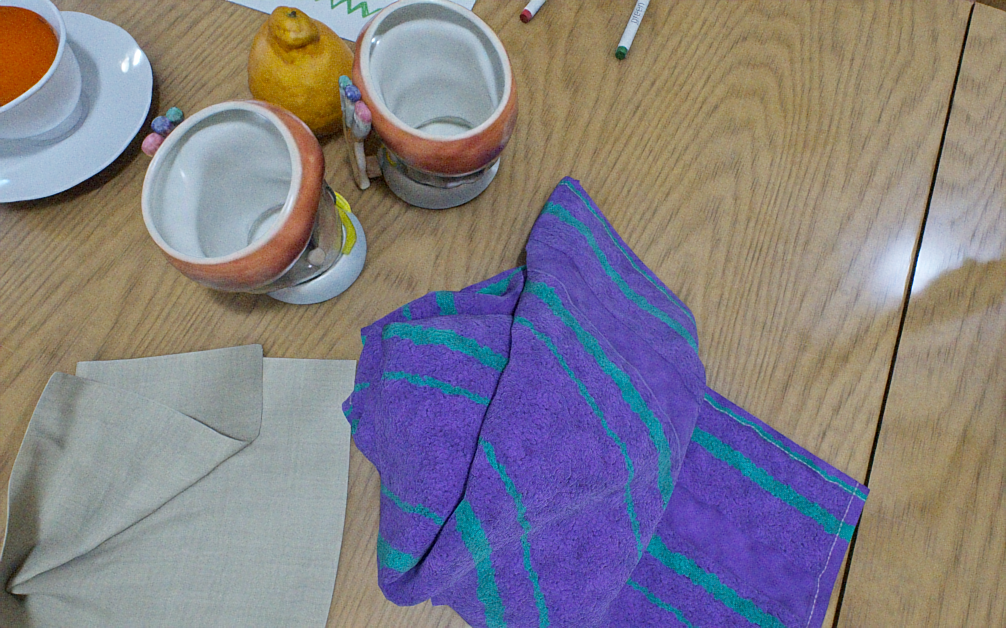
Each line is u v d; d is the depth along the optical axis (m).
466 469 0.230
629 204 0.353
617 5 0.406
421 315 0.289
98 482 0.286
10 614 0.254
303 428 0.301
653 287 0.327
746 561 0.283
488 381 0.249
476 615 0.248
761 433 0.305
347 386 0.309
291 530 0.285
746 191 0.359
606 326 0.281
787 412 0.314
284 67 0.303
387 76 0.293
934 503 0.301
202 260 0.235
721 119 0.377
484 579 0.242
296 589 0.276
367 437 0.260
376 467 0.269
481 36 0.282
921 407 0.317
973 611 0.284
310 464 0.295
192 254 0.266
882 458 0.307
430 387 0.242
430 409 0.239
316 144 0.252
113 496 0.278
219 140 0.262
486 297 0.293
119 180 0.347
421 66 0.307
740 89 0.385
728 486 0.296
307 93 0.311
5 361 0.309
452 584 0.223
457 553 0.212
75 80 0.326
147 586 0.268
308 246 0.271
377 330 0.282
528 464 0.224
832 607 0.283
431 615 0.275
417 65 0.306
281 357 0.314
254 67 0.310
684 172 0.362
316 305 0.325
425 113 0.345
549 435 0.231
